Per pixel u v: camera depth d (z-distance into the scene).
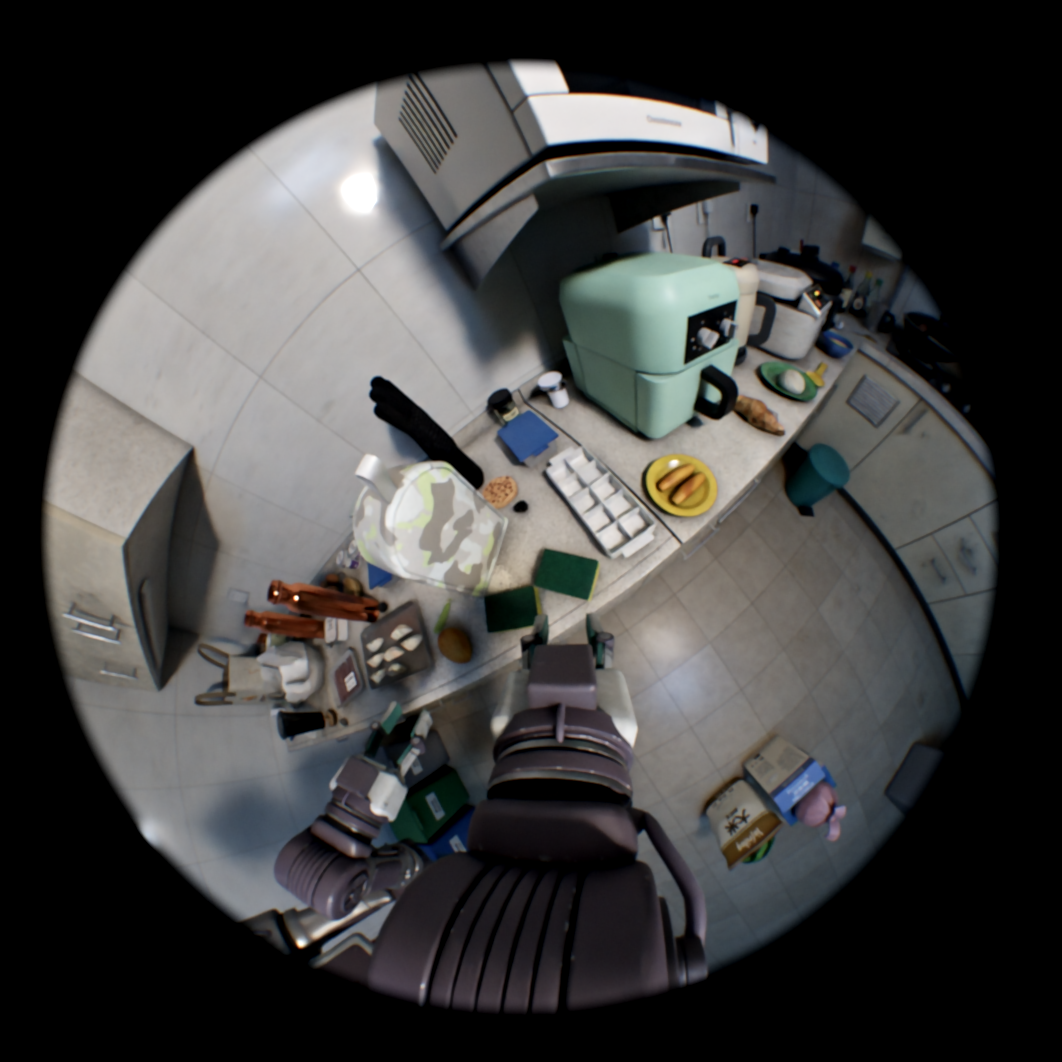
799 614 0.674
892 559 0.404
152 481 0.129
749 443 0.346
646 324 0.229
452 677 0.428
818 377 0.282
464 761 1.047
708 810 0.477
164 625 0.293
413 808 0.654
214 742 0.304
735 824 0.317
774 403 0.337
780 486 0.890
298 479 0.469
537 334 0.500
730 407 0.296
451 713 1.197
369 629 0.549
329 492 0.553
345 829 0.090
